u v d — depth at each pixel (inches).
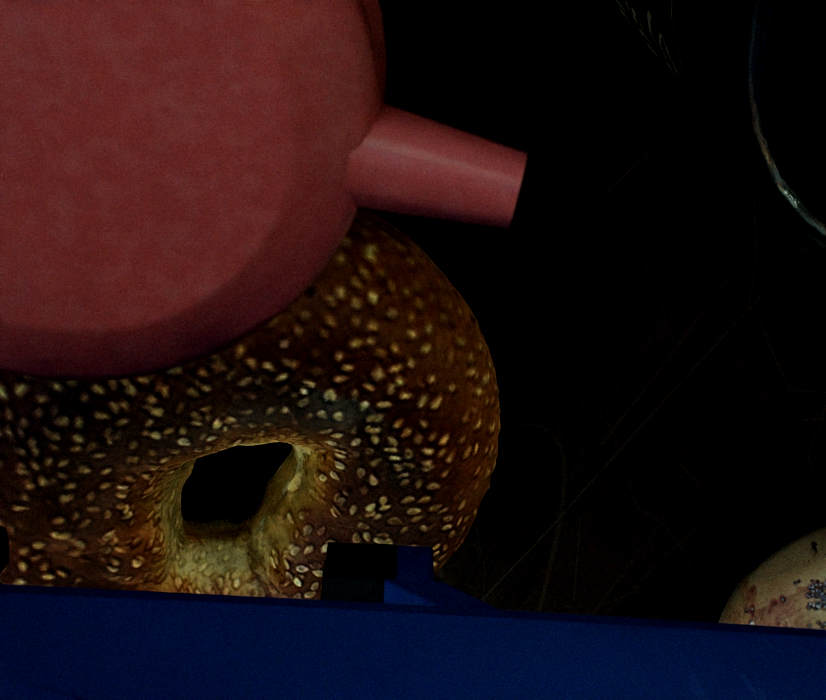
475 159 4.62
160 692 5.71
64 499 10.57
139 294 4.61
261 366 10.15
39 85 4.25
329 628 6.37
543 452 12.34
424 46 10.51
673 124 11.08
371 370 10.32
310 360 10.19
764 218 11.58
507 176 4.62
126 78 4.28
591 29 10.63
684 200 11.40
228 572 11.55
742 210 11.52
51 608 6.42
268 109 4.38
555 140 11.00
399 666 6.05
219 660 6.01
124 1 4.17
